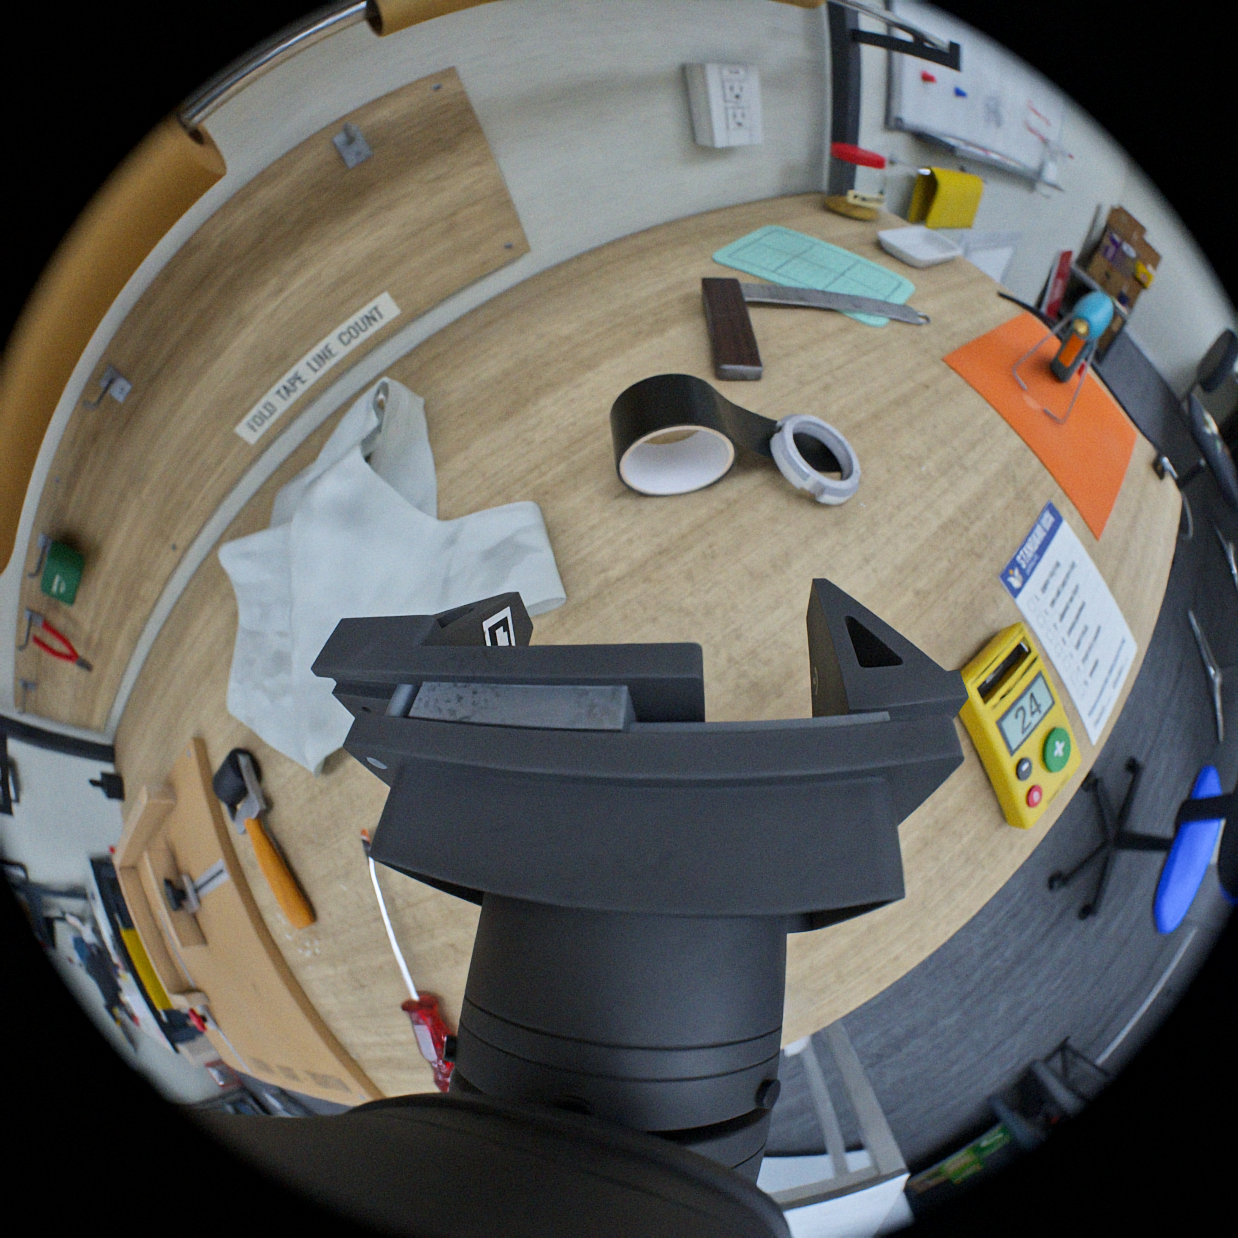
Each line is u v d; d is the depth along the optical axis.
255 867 0.224
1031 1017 0.444
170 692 0.301
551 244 0.332
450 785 0.061
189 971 0.173
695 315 0.295
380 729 0.066
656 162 0.279
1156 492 0.174
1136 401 0.975
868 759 0.050
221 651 0.291
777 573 0.226
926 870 0.165
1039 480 0.209
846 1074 0.231
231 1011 0.156
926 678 0.083
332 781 0.235
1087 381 0.219
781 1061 0.479
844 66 0.124
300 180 0.125
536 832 0.055
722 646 0.221
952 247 0.278
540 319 0.323
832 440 0.230
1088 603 0.178
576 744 0.060
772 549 0.230
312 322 0.248
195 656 0.301
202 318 0.160
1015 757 0.152
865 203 0.295
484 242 0.284
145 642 0.328
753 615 0.222
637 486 0.235
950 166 0.314
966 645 0.195
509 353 0.315
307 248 0.186
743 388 0.265
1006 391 0.232
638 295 0.314
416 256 0.259
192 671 0.297
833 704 0.096
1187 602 0.684
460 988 0.182
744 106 0.201
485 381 0.309
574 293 0.329
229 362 0.214
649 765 0.056
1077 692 0.166
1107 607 0.172
